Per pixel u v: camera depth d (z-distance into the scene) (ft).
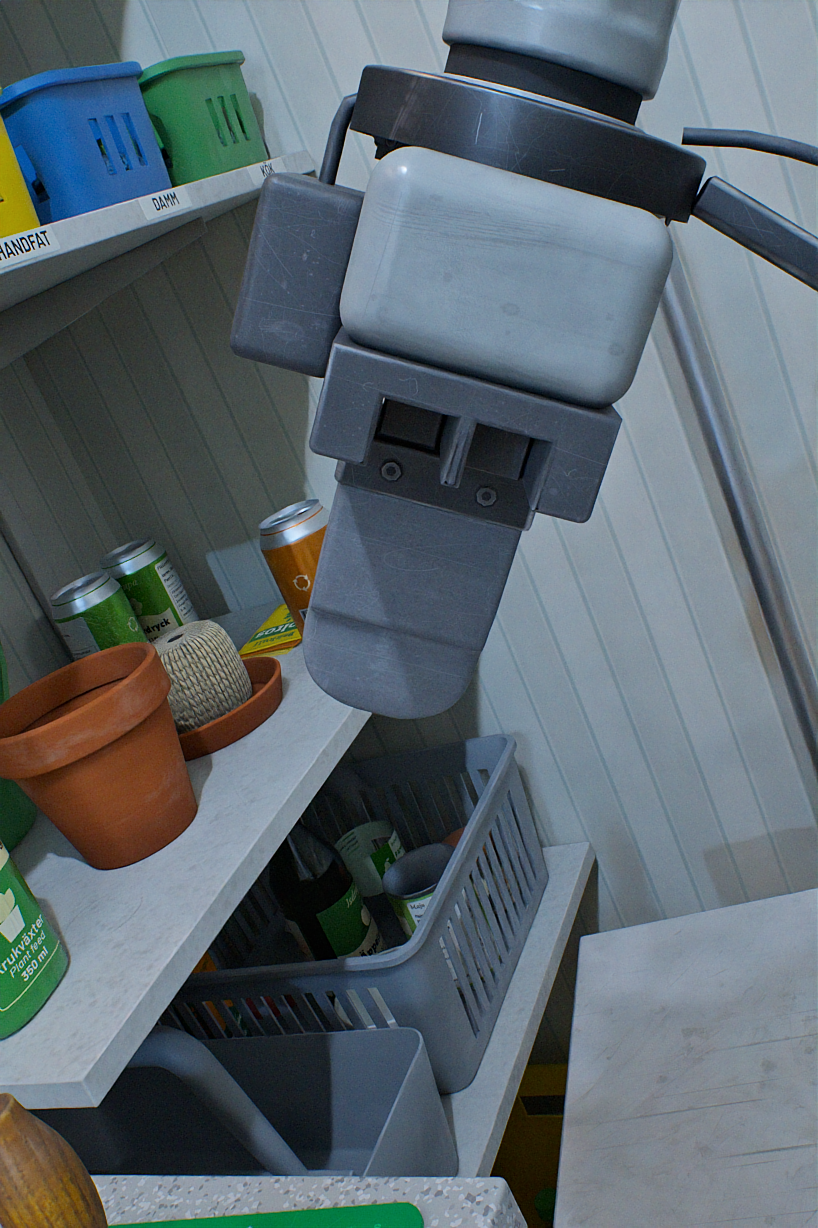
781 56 2.790
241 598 4.032
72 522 3.946
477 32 0.711
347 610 0.832
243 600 4.033
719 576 3.404
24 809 2.917
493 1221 1.427
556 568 3.572
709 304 3.089
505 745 3.732
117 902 2.371
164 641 3.007
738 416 3.188
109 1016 1.993
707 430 2.905
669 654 3.566
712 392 2.866
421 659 0.849
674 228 3.038
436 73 0.745
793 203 2.917
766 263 2.998
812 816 3.637
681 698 3.617
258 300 0.767
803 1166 1.610
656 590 3.491
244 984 3.138
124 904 2.351
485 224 0.646
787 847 3.715
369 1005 3.019
